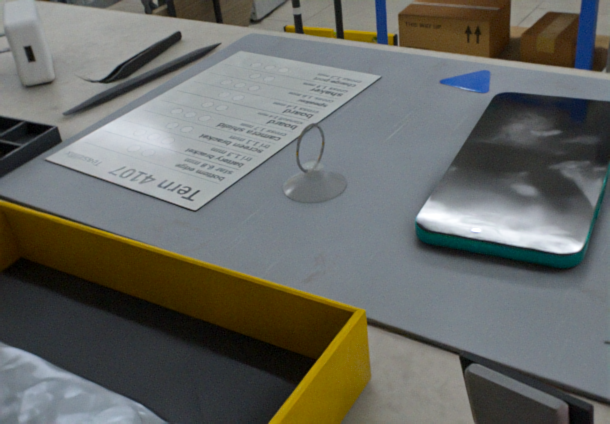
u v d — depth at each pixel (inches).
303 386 9.68
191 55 23.48
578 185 14.64
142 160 18.06
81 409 11.17
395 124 18.38
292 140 18.14
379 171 16.58
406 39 86.57
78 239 13.64
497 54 85.25
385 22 84.20
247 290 11.83
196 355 12.20
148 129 19.46
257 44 23.96
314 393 9.94
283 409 9.38
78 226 13.47
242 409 11.13
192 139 18.72
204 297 12.54
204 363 12.03
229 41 24.80
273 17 121.74
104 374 12.05
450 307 12.62
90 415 11.06
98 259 13.65
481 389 6.75
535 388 6.62
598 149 15.72
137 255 12.92
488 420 7.12
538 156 15.72
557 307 12.35
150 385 11.74
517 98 18.14
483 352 11.67
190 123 19.50
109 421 10.95
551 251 12.97
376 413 11.03
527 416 6.59
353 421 10.95
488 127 17.03
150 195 16.67
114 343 12.65
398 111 18.95
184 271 12.45
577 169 15.14
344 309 10.88
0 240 14.60
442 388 11.30
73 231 13.59
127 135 19.29
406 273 13.50
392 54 22.12
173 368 12.00
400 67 21.26
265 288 11.57
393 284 13.28
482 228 13.74
